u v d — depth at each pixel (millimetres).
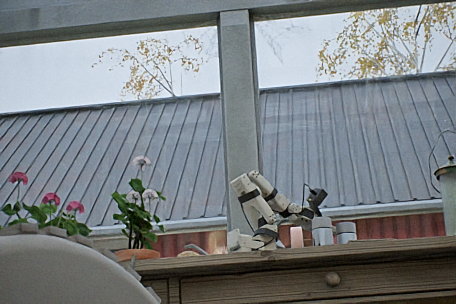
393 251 2325
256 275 2387
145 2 3287
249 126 3101
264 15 3281
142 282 2416
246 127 3101
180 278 2431
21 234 1113
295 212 2647
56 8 3321
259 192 2604
